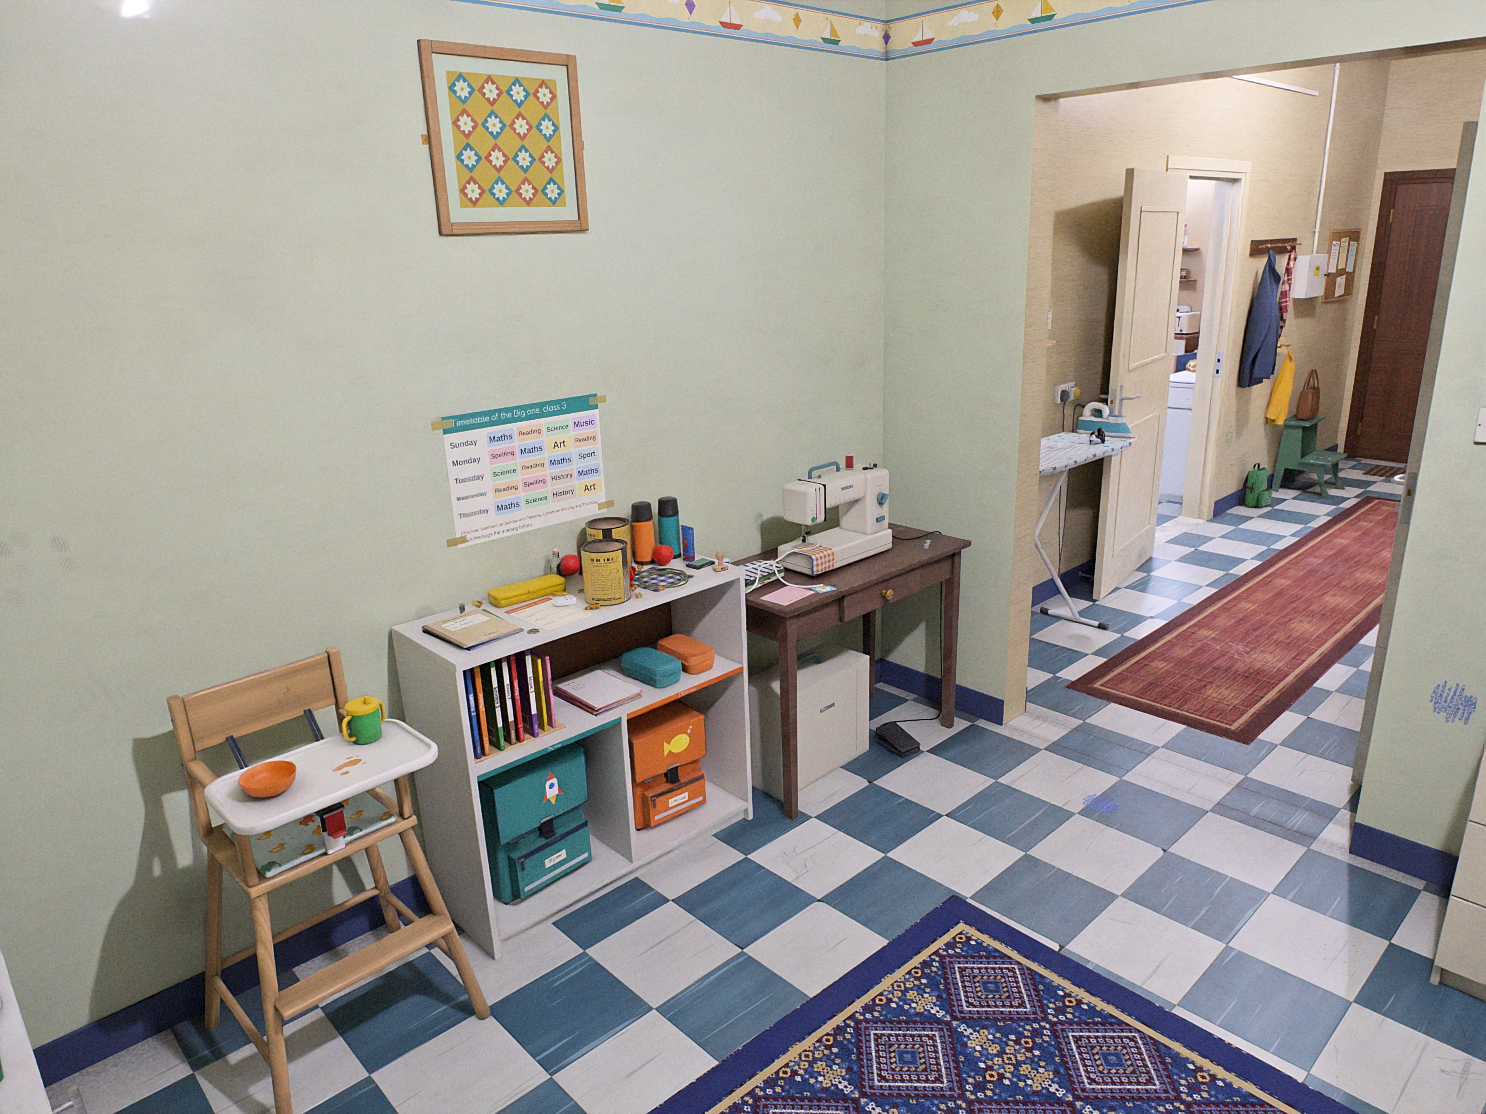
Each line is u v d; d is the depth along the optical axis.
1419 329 7.242
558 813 2.776
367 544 2.524
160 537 2.190
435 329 2.531
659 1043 2.321
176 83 2.031
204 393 2.191
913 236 3.542
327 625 2.495
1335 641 4.387
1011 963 2.529
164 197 2.060
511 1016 2.419
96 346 2.032
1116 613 4.814
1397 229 7.193
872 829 3.136
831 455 3.680
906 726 3.786
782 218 3.270
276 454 2.325
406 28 2.325
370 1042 2.351
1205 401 6.076
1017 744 3.621
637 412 3.026
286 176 2.214
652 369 3.032
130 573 2.163
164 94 2.021
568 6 2.594
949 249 3.446
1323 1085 2.125
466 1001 2.472
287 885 2.561
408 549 2.604
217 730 2.196
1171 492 6.716
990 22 3.134
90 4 1.904
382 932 2.737
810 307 3.445
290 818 1.901
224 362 2.206
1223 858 2.917
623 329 2.928
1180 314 8.840
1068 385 4.700
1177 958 2.524
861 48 3.357
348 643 2.543
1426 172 6.969
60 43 1.884
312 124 2.228
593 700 2.790
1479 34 2.258
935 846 3.035
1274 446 6.870
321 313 2.329
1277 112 5.794
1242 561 5.486
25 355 1.951
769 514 3.517
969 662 3.816
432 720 2.534
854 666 3.454
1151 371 5.026
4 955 2.139
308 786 2.011
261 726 2.266
